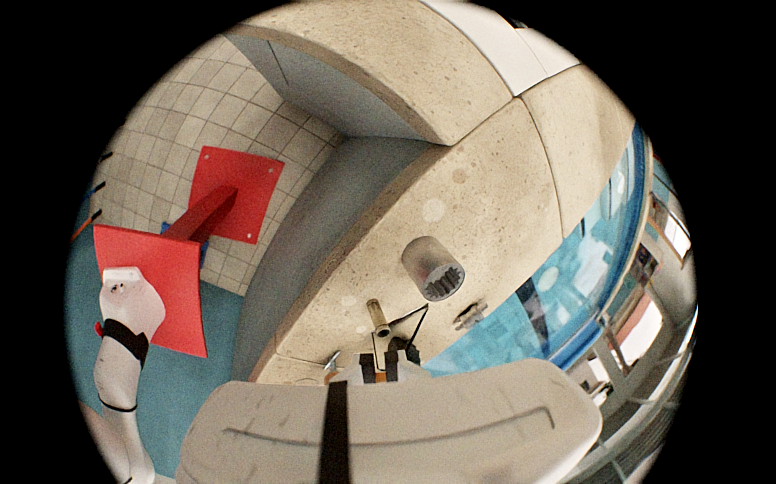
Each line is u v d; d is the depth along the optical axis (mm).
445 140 132
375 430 70
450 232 205
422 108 106
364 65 71
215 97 302
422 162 165
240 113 438
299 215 605
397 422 73
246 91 362
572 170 161
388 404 84
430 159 157
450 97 98
